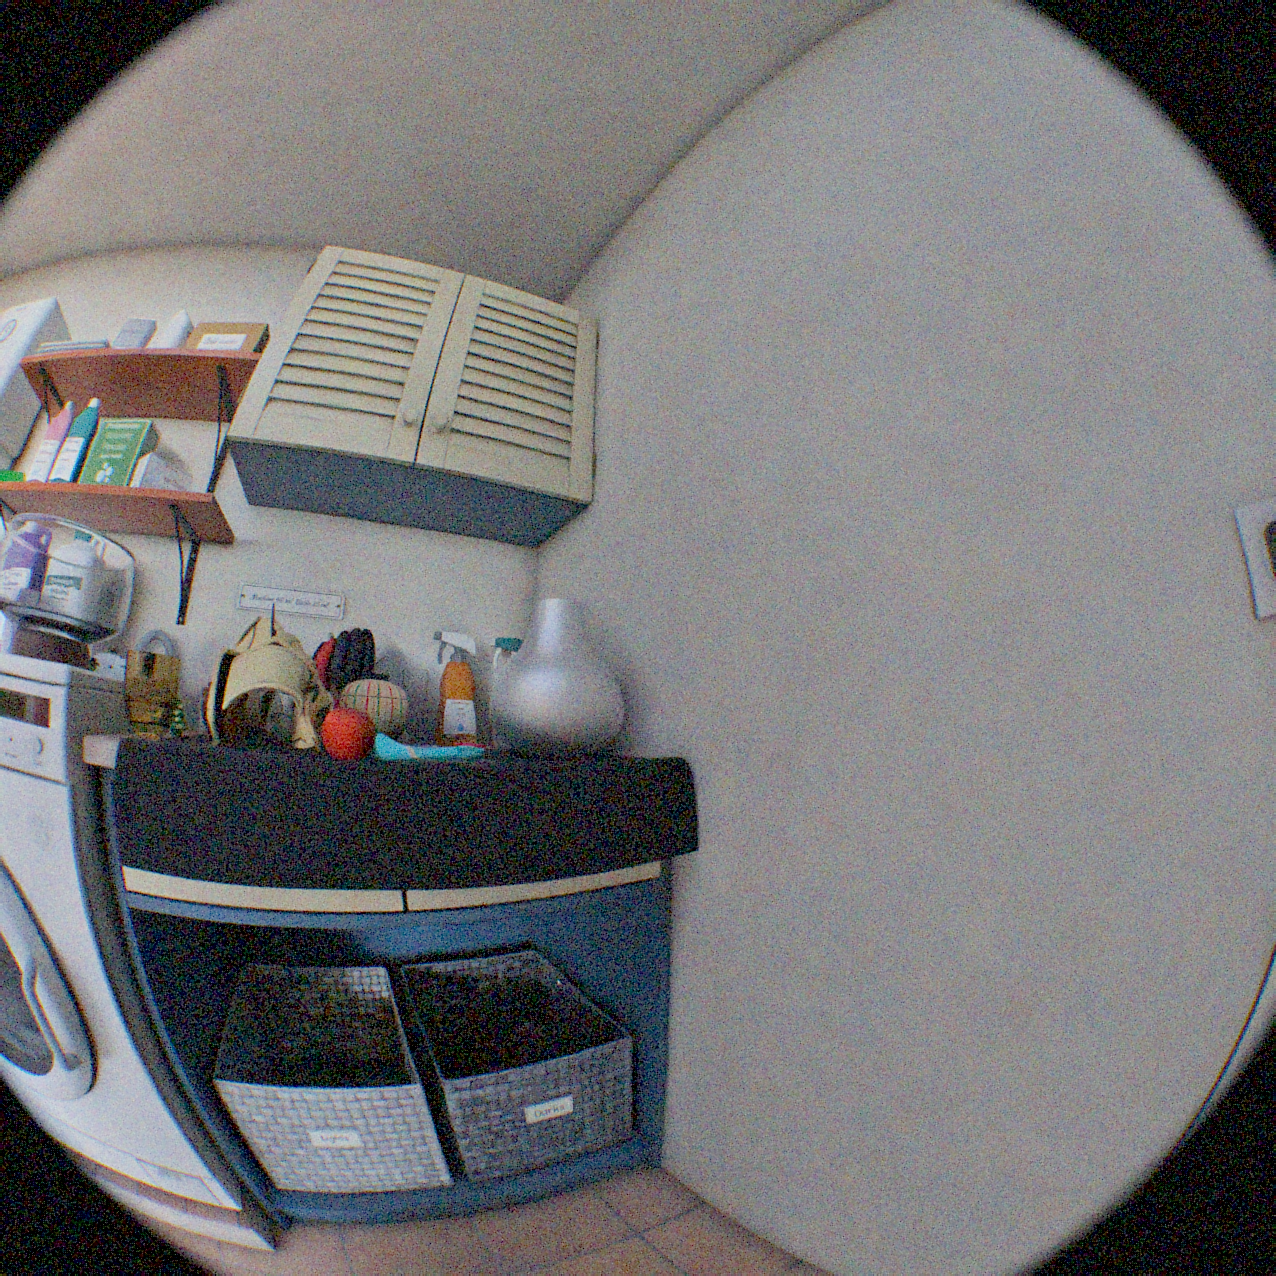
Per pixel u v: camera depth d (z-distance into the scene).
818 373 0.502
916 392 0.388
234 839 0.323
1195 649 0.158
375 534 1.019
